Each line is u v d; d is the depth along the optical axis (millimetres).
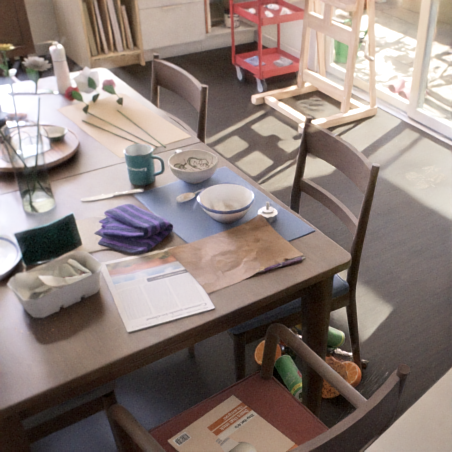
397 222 3248
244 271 1618
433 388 1122
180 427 1582
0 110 1965
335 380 1467
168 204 1847
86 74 2341
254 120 4105
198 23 4848
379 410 1208
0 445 1330
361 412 1164
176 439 1547
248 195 1813
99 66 4610
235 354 1961
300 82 4395
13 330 1410
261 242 1721
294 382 2270
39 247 1583
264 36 5193
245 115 4158
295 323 2041
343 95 4091
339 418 2234
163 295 1524
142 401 2245
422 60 3989
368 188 1913
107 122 2240
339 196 3418
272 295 1561
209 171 1909
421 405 1090
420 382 2389
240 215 1753
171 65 2461
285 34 4985
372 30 3898
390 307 2720
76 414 1686
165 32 4724
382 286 2830
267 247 1704
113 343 1395
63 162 2008
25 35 4247
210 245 1697
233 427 1586
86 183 1916
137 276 1575
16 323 1427
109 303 1497
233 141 3857
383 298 2765
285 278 1608
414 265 2966
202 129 2352
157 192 1895
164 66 2481
